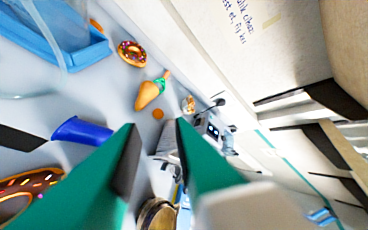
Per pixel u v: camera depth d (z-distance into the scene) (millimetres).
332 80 362
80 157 241
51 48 234
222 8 305
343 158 424
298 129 580
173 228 253
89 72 301
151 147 343
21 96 225
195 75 422
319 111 417
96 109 283
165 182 339
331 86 357
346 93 327
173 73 507
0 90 216
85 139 222
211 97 490
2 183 174
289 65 366
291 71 378
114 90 325
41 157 215
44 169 199
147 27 341
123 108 325
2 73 224
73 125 214
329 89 355
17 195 184
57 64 256
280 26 305
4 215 188
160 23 321
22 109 221
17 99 222
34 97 233
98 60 316
